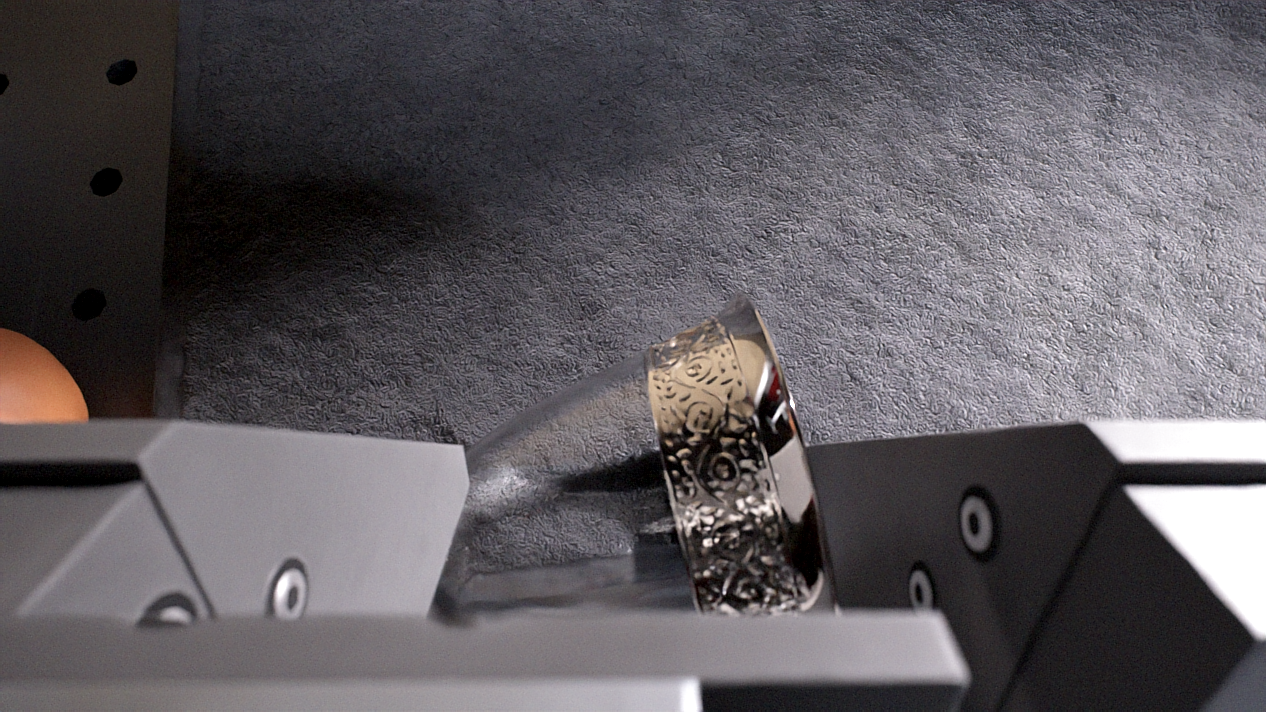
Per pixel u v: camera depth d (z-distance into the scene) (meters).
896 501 0.093
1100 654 0.053
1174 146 0.237
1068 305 0.222
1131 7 0.254
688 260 0.231
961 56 0.250
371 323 0.229
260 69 0.259
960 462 0.075
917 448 0.086
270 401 0.222
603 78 0.253
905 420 0.214
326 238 0.238
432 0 0.266
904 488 0.090
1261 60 0.245
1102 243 0.228
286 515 0.070
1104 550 0.052
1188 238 0.227
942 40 0.253
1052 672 0.059
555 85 0.253
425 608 0.116
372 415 0.220
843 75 0.250
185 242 0.240
